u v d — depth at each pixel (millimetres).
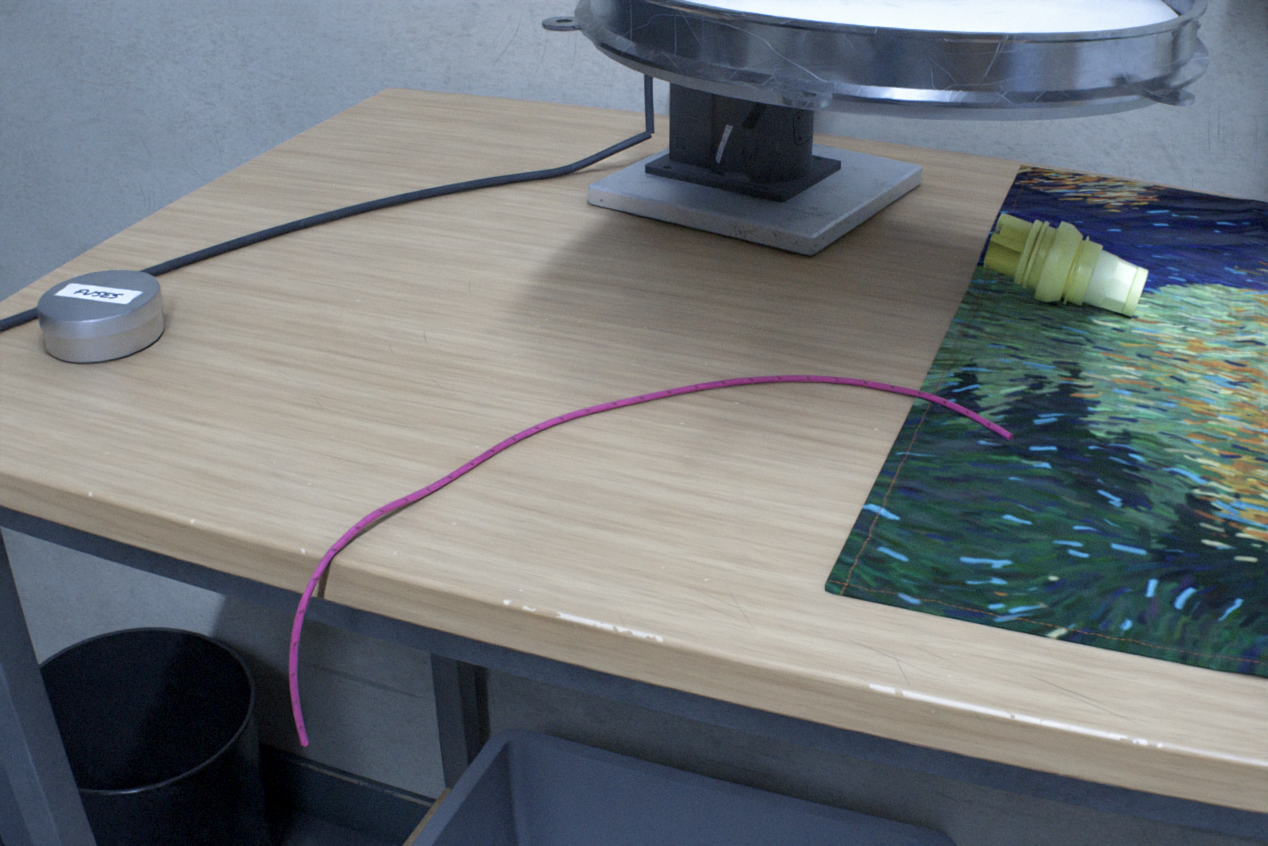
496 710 1472
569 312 765
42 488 615
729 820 1161
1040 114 515
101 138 1319
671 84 901
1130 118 973
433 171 966
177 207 914
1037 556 563
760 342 734
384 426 657
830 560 564
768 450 639
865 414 668
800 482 615
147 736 1546
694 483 614
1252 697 483
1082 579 549
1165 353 724
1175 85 537
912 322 756
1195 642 511
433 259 829
